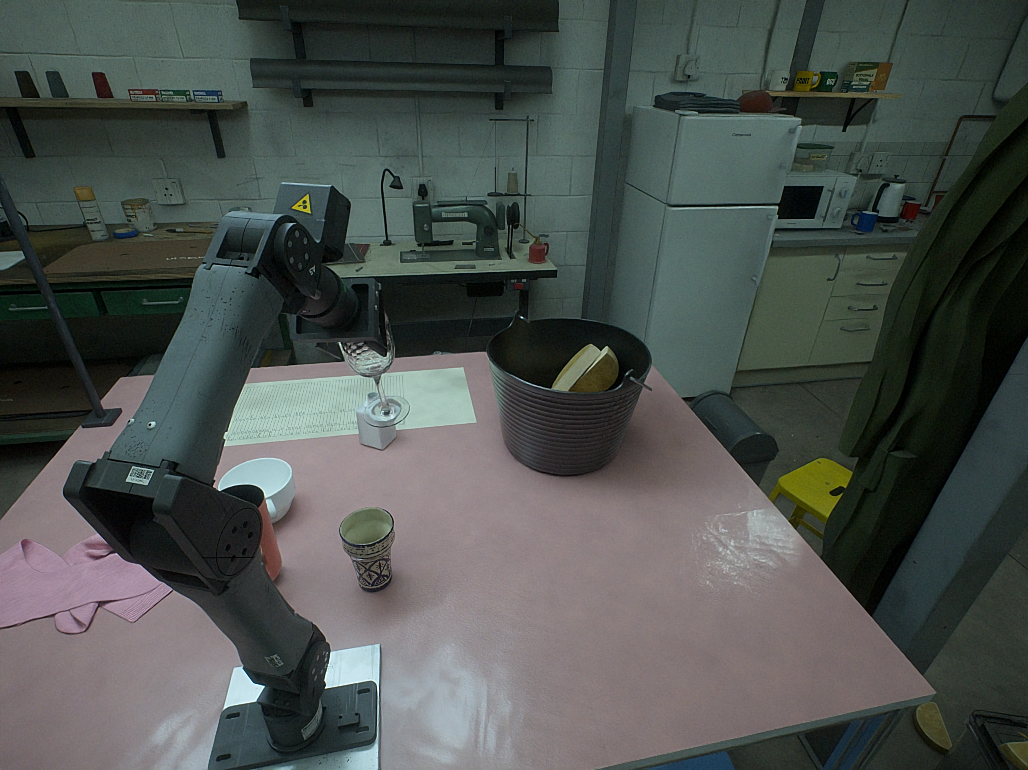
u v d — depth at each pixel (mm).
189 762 643
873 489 1093
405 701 710
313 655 606
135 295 2101
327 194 540
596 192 2909
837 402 3096
